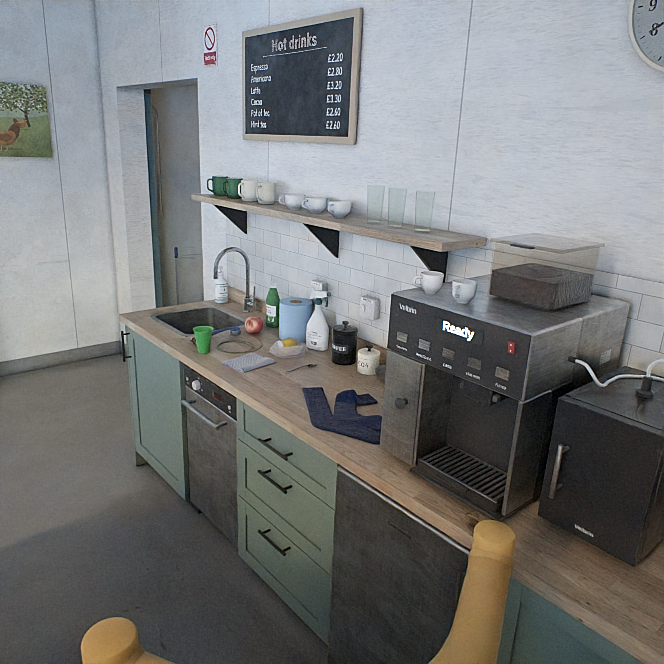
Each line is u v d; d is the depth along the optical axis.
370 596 1.740
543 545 1.358
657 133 1.508
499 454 1.562
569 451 1.347
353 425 1.874
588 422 1.299
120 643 0.840
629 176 1.579
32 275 4.317
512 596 1.353
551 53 1.684
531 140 1.777
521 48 1.751
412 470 1.610
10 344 4.344
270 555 2.243
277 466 2.071
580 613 1.188
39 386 4.209
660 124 1.499
